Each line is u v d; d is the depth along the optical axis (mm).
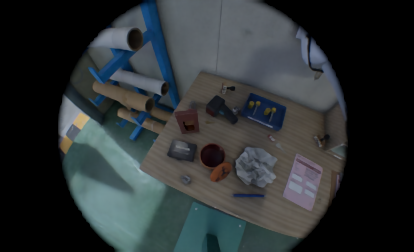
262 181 494
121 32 412
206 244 799
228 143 569
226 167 466
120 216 1094
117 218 1084
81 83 1142
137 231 1044
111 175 1258
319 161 525
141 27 642
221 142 571
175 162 536
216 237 1009
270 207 457
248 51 556
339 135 468
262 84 678
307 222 422
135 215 1103
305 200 459
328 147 523
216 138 580
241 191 485
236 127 602
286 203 460
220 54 628
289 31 406
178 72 866
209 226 1058
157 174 516
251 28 464
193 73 820
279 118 617
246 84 725
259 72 625
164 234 1040
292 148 555
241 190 487
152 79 784
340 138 456
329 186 474
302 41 178
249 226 1060
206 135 587
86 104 1277
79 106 1165
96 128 1498
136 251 964
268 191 482
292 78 569
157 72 953
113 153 1360
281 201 464
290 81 587
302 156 537
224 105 598
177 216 1106
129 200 1159
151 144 1402
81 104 1179
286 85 616
